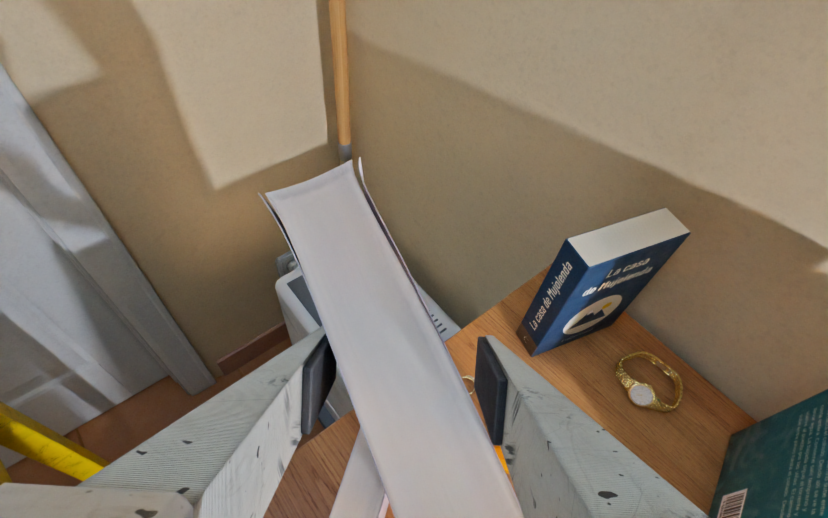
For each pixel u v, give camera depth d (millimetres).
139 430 1188
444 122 672
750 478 398
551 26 465
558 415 76
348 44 771
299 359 96
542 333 470
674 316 519
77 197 688
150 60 639
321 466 425
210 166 815
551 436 68
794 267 396
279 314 1277
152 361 1191
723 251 438
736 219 415
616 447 66
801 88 334
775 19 327
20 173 617
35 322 903
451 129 667
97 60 598
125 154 703
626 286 451
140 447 58
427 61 637
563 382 494
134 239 814
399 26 648
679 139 420
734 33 350
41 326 918
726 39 356
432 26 597
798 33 321
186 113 723
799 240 383
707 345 503
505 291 760
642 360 518
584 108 481
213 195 862
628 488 56
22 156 605
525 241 659
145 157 727
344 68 760
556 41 469
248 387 80
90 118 638
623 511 51
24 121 581
